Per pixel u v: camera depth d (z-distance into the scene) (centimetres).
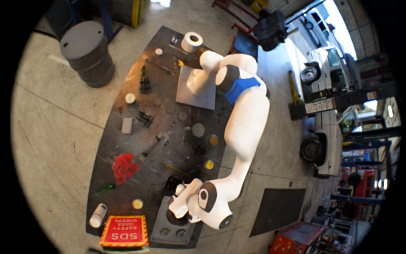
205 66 66.3
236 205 203.5
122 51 152.1
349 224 323.7
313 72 345.1
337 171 246.9
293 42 454.8
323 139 300.5
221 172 198.7
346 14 191.7
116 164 64.8
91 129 125.3
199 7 229.3
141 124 80.1
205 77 77.7
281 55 354.2
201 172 94.1
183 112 92.6
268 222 237.2
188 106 96.6
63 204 86.6
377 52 203.1
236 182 45.4
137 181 73.3
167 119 88.4
